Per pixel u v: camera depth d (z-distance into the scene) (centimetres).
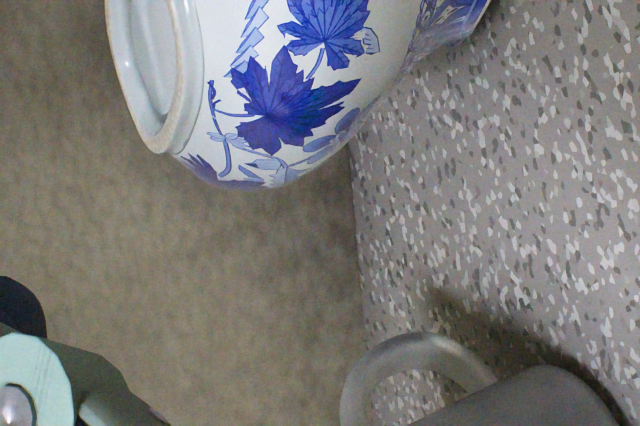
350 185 47.6
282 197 46.1
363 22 29.1
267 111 30.0
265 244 46.1
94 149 41.6
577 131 36.3
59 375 13.0
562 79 36.3
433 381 45.9
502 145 39.3
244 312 46.2
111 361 43.6
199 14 29.1
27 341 13.2
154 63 33.4
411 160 43.7
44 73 40.1
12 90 39.7
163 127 32.6
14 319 17.6
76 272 42.2
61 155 41.0
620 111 34.6
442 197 42.7
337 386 49.3
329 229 47.5
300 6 28.3
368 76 30.4
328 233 47.5
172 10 29.2
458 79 40.4
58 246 41.6
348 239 48.1
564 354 39.2
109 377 13.9
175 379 45.2
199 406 45.9
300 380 48.2
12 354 13.2
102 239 42.4
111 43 35.0
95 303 42.8
